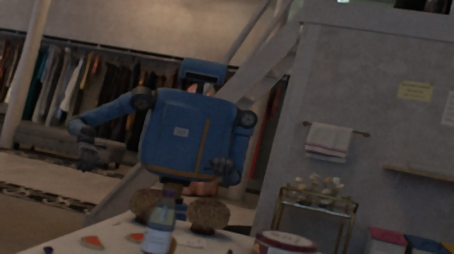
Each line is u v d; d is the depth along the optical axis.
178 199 2.292
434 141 3.273
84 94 9.665
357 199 3.357
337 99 3.423
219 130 2.248
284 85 8.832
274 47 3.681
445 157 3.253
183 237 1.492
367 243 3.143
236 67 8.767
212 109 2.256
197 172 2.211
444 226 3.230
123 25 9.569
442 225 3.233
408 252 2.935
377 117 3.359
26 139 7.881
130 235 1.371
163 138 2.189
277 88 8.555
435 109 3.283
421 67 3.317
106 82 9.334
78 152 7.674
